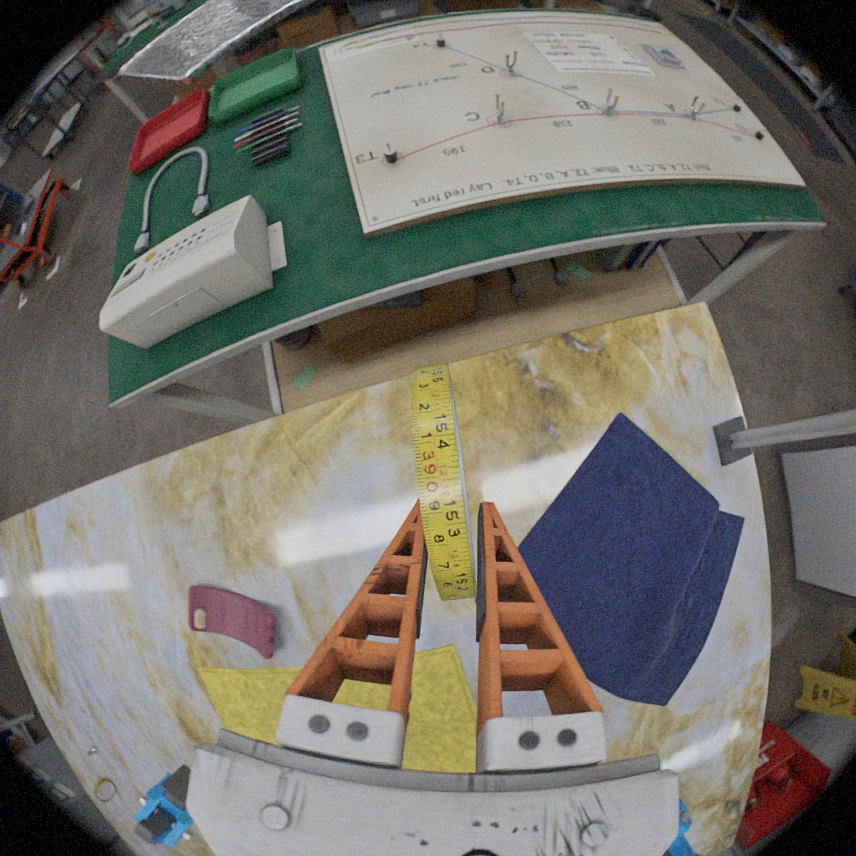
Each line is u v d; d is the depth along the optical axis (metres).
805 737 0.873
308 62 0.606
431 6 1.436
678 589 0.436
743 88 1.407
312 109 0.579
